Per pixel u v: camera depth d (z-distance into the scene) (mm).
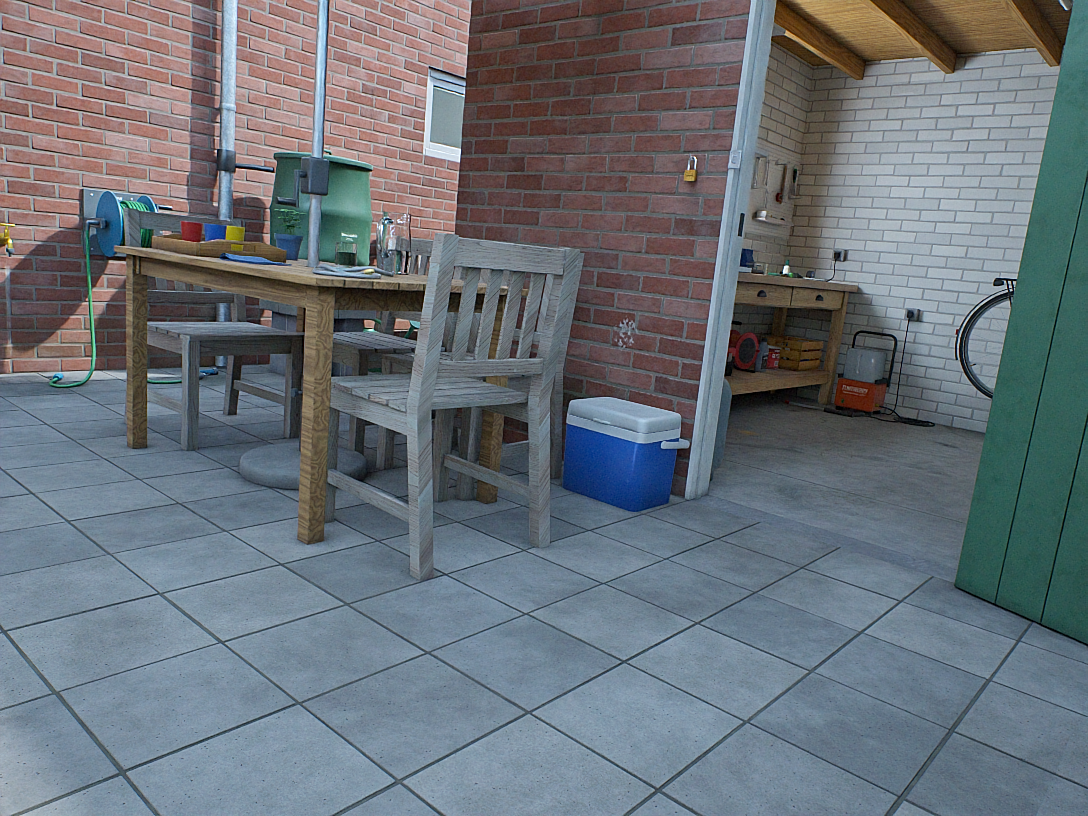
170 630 1675
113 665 1523
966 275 5274
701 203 2896
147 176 4384
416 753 1349
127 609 1746
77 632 1629
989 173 5138
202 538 2180
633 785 1321
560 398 3051
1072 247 2079
